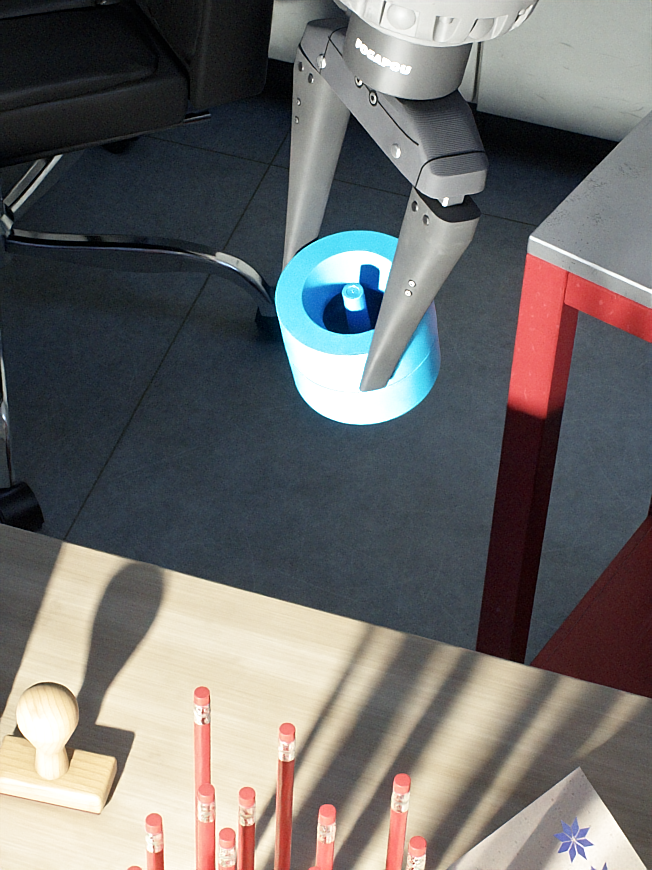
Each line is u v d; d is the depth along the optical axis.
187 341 2.498
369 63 0.929
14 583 1.270
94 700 1.214
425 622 2.224
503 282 2.588
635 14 2.500
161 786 1.176
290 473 2.361
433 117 0.931
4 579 1.272
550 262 1.541
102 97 2.080
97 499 2.324
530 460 1.676
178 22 2.117
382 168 2.728
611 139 2.627
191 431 2.399
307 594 2.244
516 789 1.183
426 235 0.942
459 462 2.381
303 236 1.054
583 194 1.573
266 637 1.249
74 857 1.143
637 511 2.341
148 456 2.371
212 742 1.197
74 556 1.286
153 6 2.166
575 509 2.340
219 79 2.131
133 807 1.166
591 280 1.529
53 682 1.131
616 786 1.187
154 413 2.416
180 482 2.346
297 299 1.038
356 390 1.039
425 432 2.411
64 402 2.423
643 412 2.445
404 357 1.030
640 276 1.513
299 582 2.255
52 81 2.048
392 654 1.244
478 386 2.465
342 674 1.233
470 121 0.939
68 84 2.054
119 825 1.157
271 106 2.807
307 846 1.153
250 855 0.972
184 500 2.328
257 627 1.254
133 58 2.099
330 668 1.235
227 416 2.417
